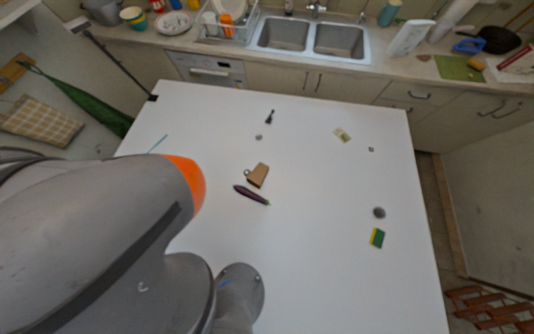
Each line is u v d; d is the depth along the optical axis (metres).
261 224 0.750
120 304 0.140
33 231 0.105
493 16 0.996
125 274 0.141
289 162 0.871
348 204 0.785
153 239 0.160
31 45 0.884
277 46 1.239
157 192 0.170
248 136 0.934
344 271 0.679
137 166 0.174
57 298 0.109
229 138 0.929
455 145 1.413
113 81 1.309
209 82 1.283
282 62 0.963
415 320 0.617
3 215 0.108
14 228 0.104
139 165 0.177
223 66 1.103
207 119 0.981
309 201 0.791
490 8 0.967
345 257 0.698
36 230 0.106
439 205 1.485
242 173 0.847
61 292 0.110
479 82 0.877
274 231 0.739
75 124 1.063
